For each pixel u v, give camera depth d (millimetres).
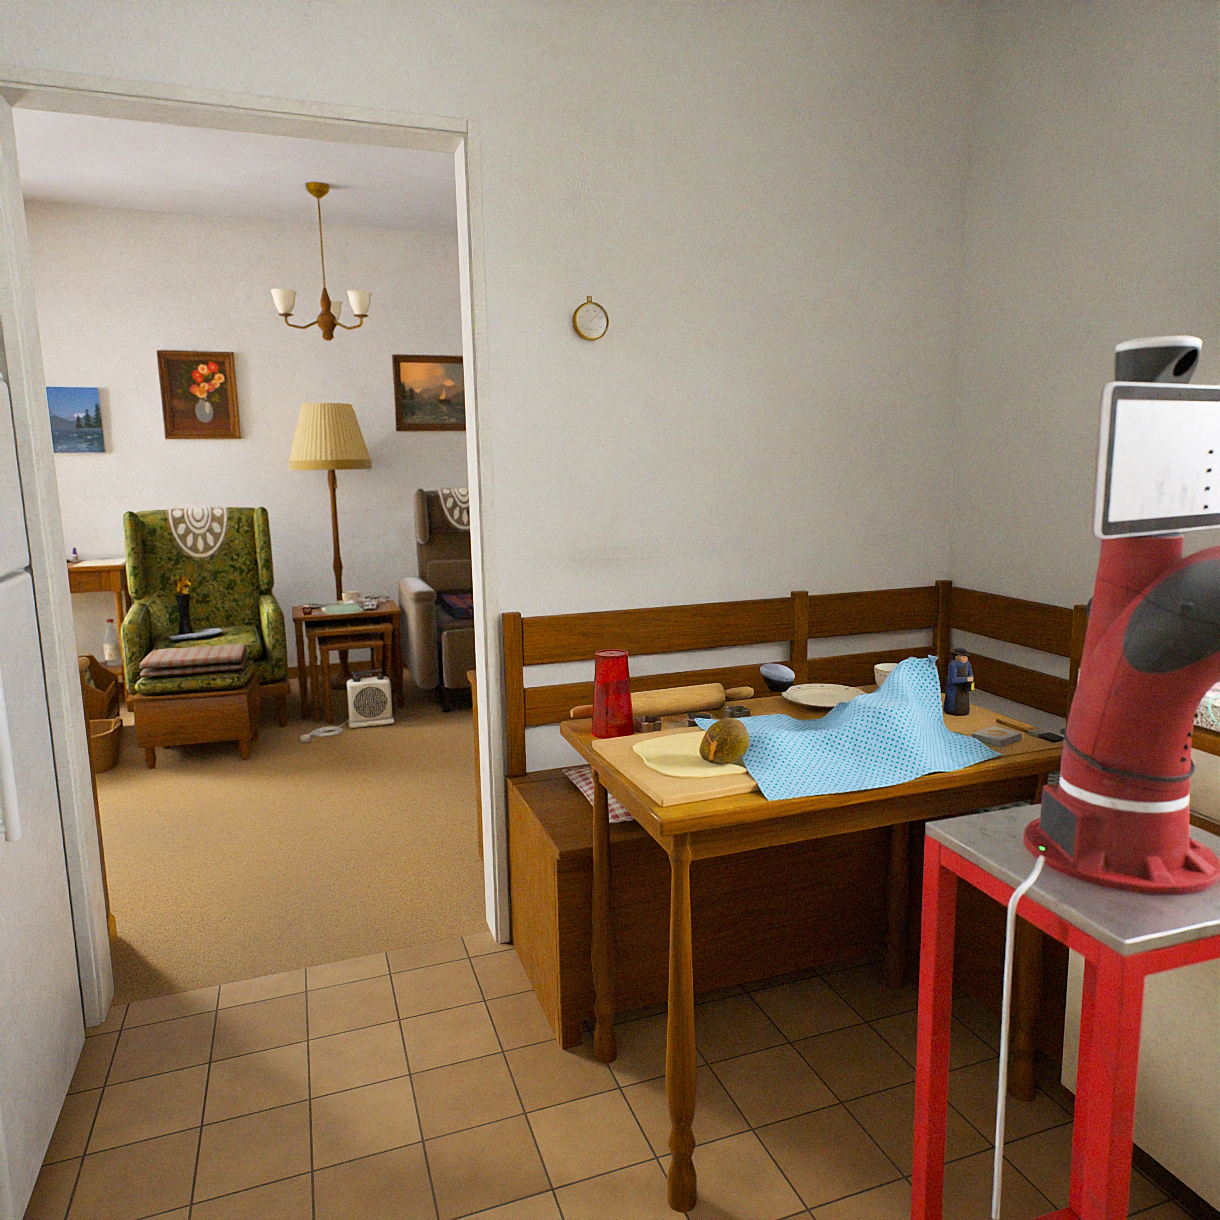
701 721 1818
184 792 3565
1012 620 2485
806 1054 1969
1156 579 1016
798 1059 1953
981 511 2624
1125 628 1010
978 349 2592
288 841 3095
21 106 1904
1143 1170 1643
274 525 5216
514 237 2182
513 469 2264
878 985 2217
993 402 2551
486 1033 2054
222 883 2798
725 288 2387
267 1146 1733
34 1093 1621
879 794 1518
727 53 2297
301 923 2551
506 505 2271
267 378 5091
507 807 2363
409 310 5297
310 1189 1630
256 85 1951
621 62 2209
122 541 4962
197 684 3814
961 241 2616
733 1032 2045
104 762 3805
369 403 5296
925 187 2549
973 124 2554
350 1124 1784
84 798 2071
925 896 1224
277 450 5163
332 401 5225
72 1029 1887
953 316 2644
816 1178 1637
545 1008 2108
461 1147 1721
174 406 4950
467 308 2203
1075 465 2302
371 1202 1599
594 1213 1568
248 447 5109
